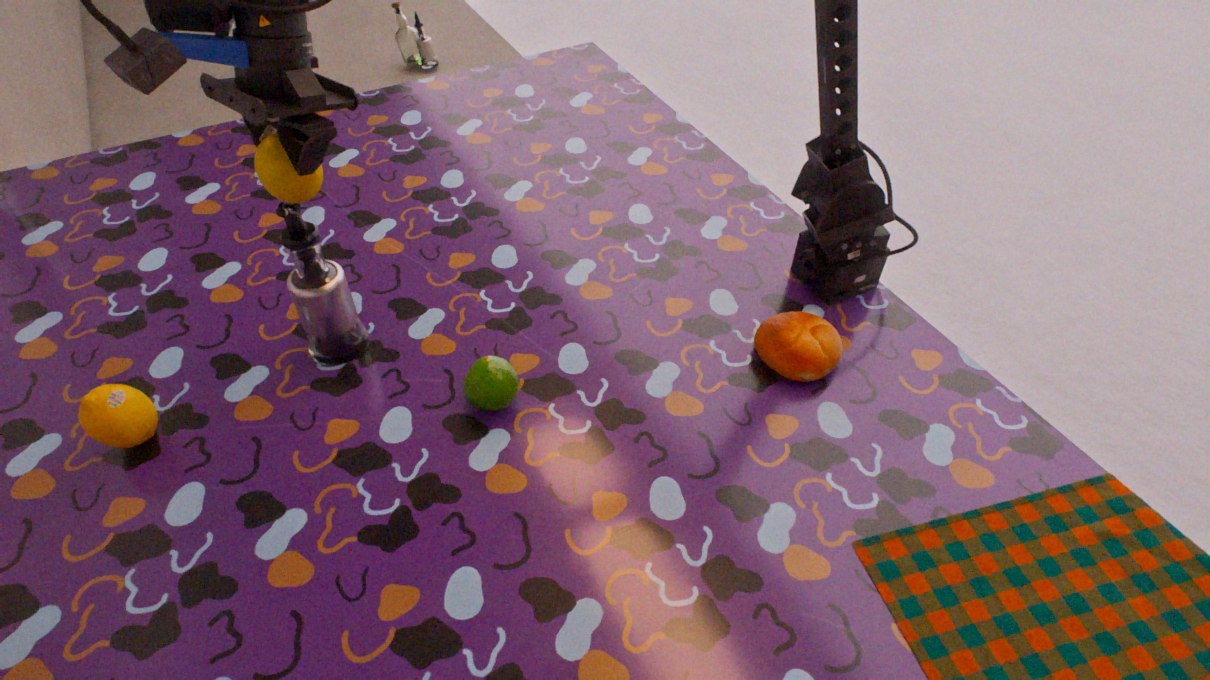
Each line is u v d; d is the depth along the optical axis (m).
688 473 0.776
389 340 0.916
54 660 0.638
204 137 1.264
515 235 1.069
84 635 0.654
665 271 1.011
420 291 0.981
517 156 1.221
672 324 0.937
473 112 1.327
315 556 0.708
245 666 0.635
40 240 1.059
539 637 0.653
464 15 3.510
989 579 0.691
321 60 3.163
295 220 0.765
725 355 0.898
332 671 0.632
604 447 0.800
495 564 0.703
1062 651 0.643
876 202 0.858
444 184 1.162
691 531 0.728
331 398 0.849
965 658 0.639
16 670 0.632
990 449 0.798
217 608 0.672
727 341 0.915
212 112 2.839
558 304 0.963
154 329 0.930
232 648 0.646
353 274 1.006
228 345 0.910
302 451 0.796
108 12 3.533
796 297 0.973
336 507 0.747
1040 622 0.662
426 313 0.951
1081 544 0.717
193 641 0.650
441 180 1.170
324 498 0.754
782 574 0.695
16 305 0.961
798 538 0.722
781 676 0.629
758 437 0.810
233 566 0.701
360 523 0.734
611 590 0.684
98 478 0.771
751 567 0.701
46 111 2.227
